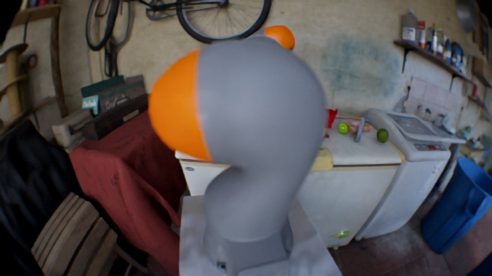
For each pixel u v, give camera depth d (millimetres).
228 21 996
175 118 149
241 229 230
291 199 229
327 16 939
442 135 1047
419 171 683
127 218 545
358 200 741
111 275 597
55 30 369
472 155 953
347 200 739
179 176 945
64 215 333
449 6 531
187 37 1047
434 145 675
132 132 671
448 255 555
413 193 775
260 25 936
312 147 179
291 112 147
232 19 989
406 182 722
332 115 806
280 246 238
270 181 194
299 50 1084
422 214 1116
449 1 490
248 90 137
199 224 415
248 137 151
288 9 940
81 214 388
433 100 1124
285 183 195
